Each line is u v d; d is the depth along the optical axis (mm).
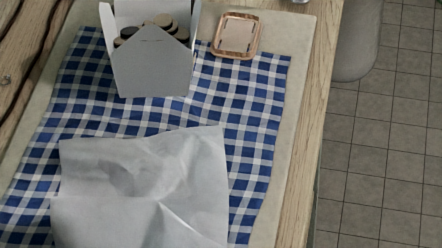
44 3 2016
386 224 2808
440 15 3420
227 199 1652
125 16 1851
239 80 1847
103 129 1760
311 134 1776
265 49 1908
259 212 1640
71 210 1550
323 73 1882
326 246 2755
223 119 1779
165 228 1544
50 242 1593
